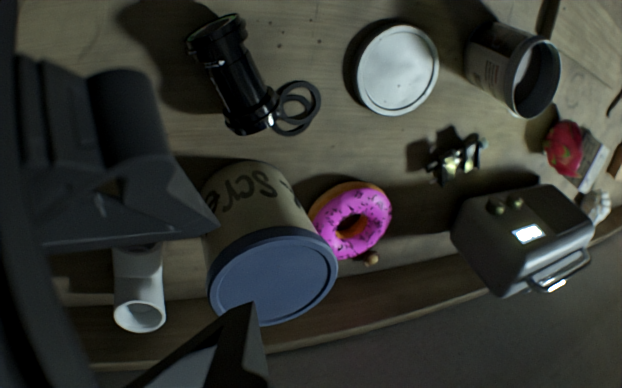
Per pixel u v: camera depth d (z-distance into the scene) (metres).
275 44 0.287
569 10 0.332
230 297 0.277
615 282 0.611
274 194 0.305
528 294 0.557
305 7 0.275
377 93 0.340
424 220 0.500
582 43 0.376
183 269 0.403
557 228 0.429
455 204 0.505
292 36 0.288
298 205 0.315
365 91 0.333
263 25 0.274
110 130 0.053
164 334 0.383
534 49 0.313
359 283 0.505
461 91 0.383
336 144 0.371
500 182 0.518
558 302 0.545
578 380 0.394
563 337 0.472
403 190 0.447
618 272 0.646
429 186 0.460
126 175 0.057
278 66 0.301
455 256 0.584
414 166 0.429
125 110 0.055
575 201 0.702
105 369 0.334
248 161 0.344
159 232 0.101
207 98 0.297
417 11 0.306
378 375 0.408
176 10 0.241
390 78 0.335
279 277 0.281
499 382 0.403
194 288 0.428
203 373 0.092
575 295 0.564
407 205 0.467
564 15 0.335
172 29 0.250
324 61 0.311
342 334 0.436
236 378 0.064
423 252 0.550
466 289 0.520
